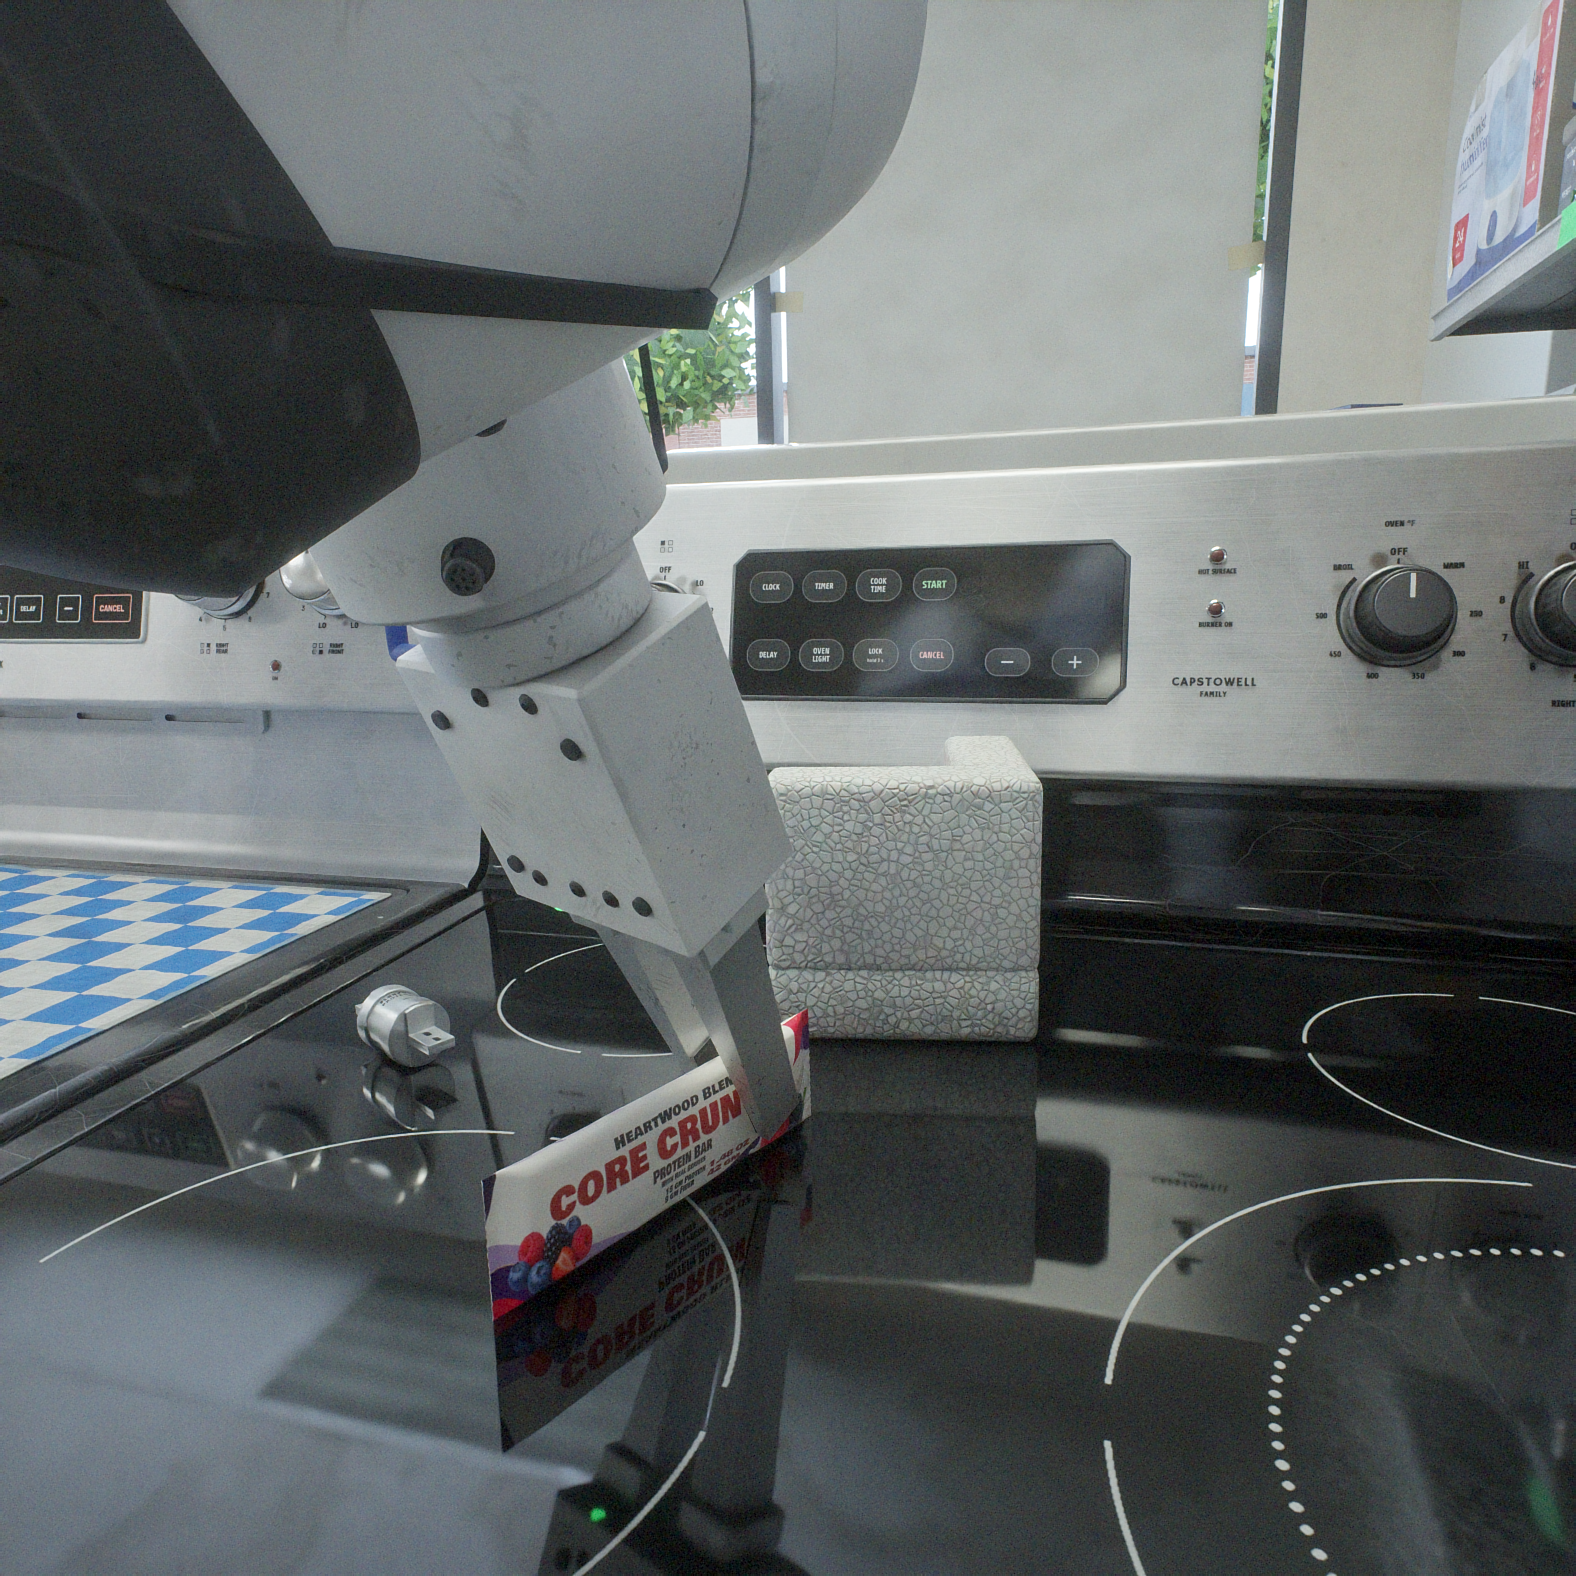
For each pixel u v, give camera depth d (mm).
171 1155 427
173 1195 400
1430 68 2323
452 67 121
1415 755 568
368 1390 304
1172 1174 396
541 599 270
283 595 767
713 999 353
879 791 482
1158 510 608
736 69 151
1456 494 569
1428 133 2344
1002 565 628
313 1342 323
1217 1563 247
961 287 2713
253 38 106
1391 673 573
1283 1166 400
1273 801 625
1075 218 2613
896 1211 377
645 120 142
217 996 578
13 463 114
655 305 162
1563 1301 329
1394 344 2428
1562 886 595
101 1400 304
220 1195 399
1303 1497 264
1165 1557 249
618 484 262
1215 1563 247
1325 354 2469
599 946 641
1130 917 649
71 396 109
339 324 120
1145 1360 307
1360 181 2392
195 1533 262
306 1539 259
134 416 111
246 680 772
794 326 2848
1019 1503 263
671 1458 278
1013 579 626
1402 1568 246
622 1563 250
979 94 2624
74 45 95
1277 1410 289
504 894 741
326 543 256
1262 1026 515
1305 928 624
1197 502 602
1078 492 620
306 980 615
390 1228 376
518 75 127
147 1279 354
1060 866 665
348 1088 476
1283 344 2489
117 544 128
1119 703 608
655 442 299
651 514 274
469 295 131
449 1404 298
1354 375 2460
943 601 636
